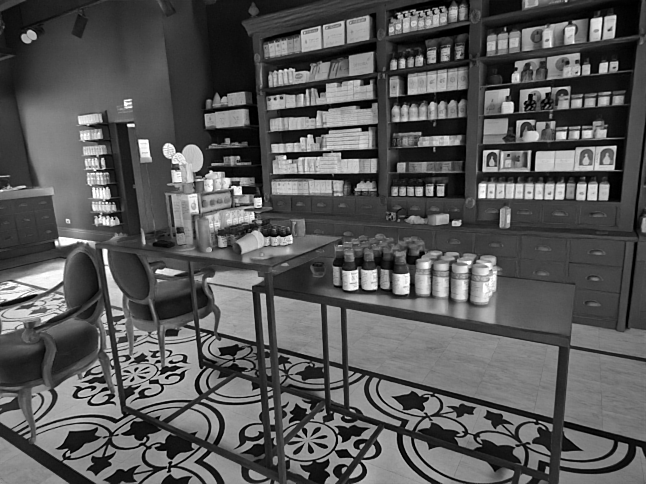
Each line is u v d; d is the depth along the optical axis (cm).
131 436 238.0
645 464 201.4
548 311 143.1
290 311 413.1
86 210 807.0
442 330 356.1
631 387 263.6
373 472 203.9
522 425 232.9
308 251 197.6
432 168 427.8
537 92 369.6
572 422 233.5
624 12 339.2
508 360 302.6
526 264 366.6
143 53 536.4
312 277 192.9
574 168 354.9
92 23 689.0
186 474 207.8
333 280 177.3
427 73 401.9
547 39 345.5
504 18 358.9
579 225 358.1
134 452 225.0
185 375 301.5
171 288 336.7
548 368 289.7
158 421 240.7
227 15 546.4
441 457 211.7
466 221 406.0
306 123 481.2
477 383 275.4
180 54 533.3
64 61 749.2
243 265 179.7
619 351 308.4
